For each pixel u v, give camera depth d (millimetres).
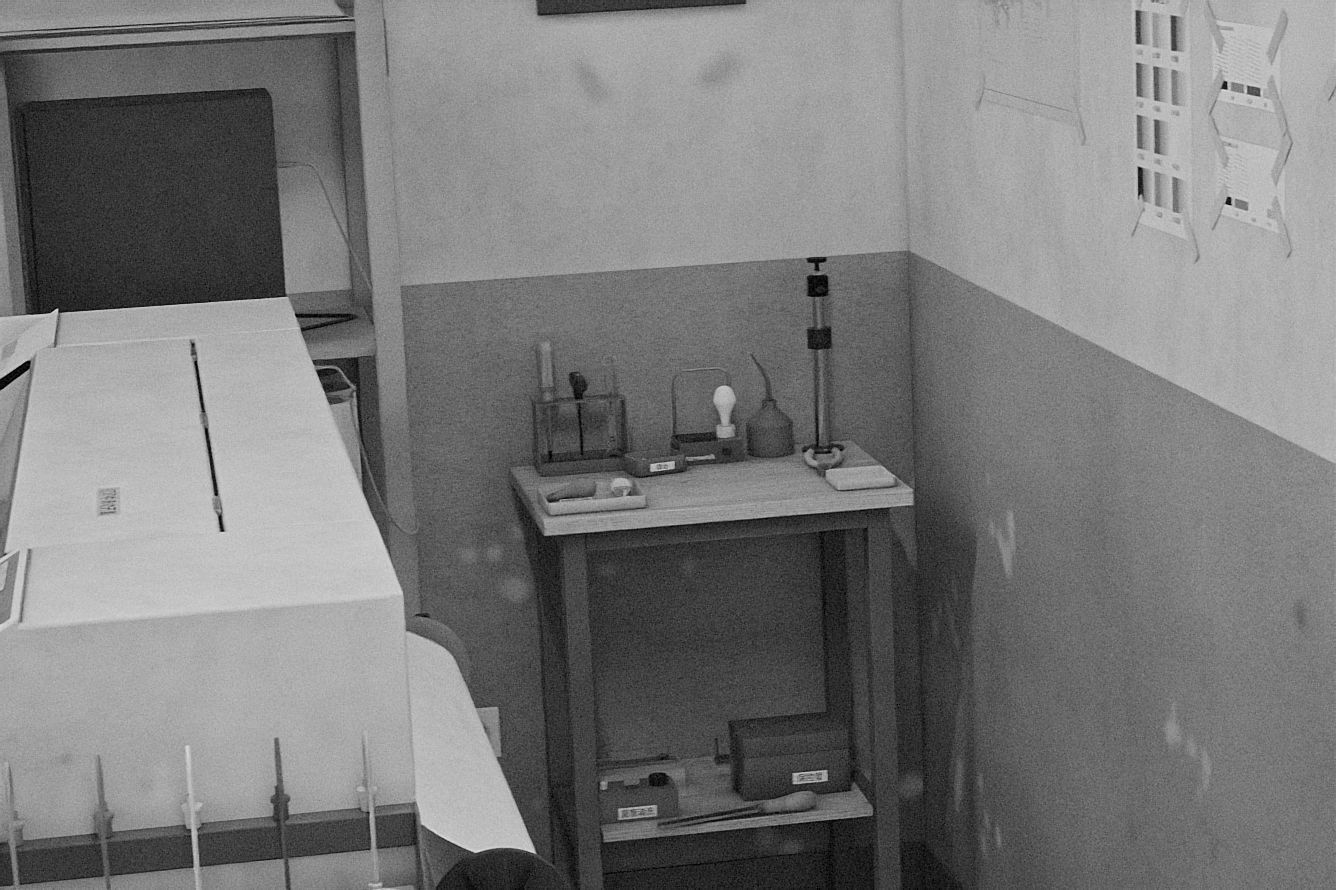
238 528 2743
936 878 5001
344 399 4404
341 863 2518
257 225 4293
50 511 2859
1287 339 3283
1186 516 3650
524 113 4737
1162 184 3644
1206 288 3523
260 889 2510
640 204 4798
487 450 4828
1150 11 3638
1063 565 4170
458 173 4737
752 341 4871
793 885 5055
